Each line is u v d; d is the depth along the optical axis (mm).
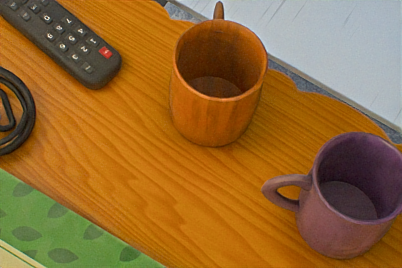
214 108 731
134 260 715
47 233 720
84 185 774
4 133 791
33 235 718
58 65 827
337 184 788
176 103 760
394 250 769
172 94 762
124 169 784
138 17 858
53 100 810
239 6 1197
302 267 756
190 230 763
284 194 785
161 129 805
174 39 850
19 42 835
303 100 830
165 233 760
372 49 1182
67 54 813
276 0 1207
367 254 766
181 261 750
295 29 1187
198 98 723
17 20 827
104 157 788
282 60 1164
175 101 761
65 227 724
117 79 825
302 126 818
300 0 1210
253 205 778
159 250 752
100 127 801
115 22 853
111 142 795
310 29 1189
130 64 833
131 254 718
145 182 780
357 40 1187
